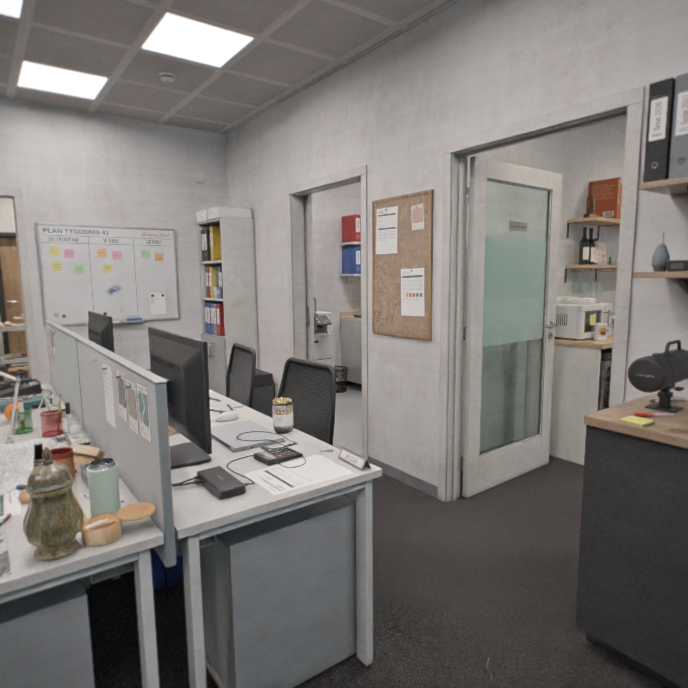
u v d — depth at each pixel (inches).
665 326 81.02
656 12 78.20
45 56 132.91
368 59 132.71
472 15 105.44
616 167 179.04
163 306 199.03
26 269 171.08
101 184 182.26
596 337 145.95
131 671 71.41
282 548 63.94
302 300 176.61
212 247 198.92
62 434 84.72
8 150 165.23
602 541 70.40
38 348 175.97
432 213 118.77
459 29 108.41
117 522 50.48
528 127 96.80
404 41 121.73
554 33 91.58
